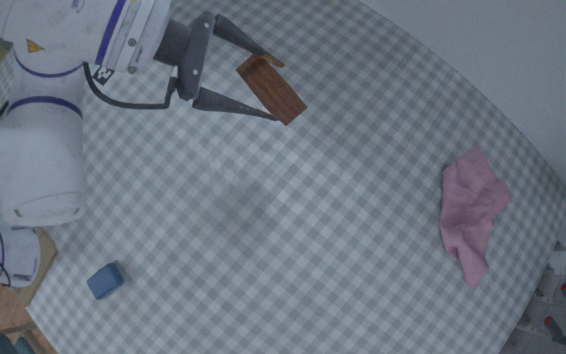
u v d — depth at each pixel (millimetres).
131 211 587
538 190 595
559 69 396
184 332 543
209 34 295
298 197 593
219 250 574
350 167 604
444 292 556
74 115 260
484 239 574
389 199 592
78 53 208
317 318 550
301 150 611
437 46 632
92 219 583
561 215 583
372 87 638
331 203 591
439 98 635
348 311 552
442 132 620
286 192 595
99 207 588
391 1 614
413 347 535
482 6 443
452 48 601
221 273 566
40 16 157
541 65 431
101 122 625
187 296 557
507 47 473
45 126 222
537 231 577
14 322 1217
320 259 571
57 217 239
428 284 560
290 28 667
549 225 579
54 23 169
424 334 540
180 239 578
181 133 618
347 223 584
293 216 587
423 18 590
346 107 628
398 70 647
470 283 551
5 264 445
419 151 611
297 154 609
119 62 231
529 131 594
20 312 1233
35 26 161
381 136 617
